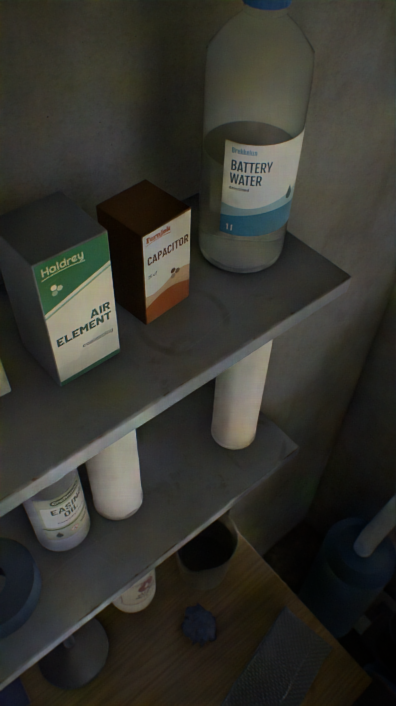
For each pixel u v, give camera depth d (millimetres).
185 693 1004
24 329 478
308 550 2084
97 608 685
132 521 751
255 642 1060
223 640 1060
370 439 1607
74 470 634
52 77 466
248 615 1089
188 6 509
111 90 509
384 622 1473
